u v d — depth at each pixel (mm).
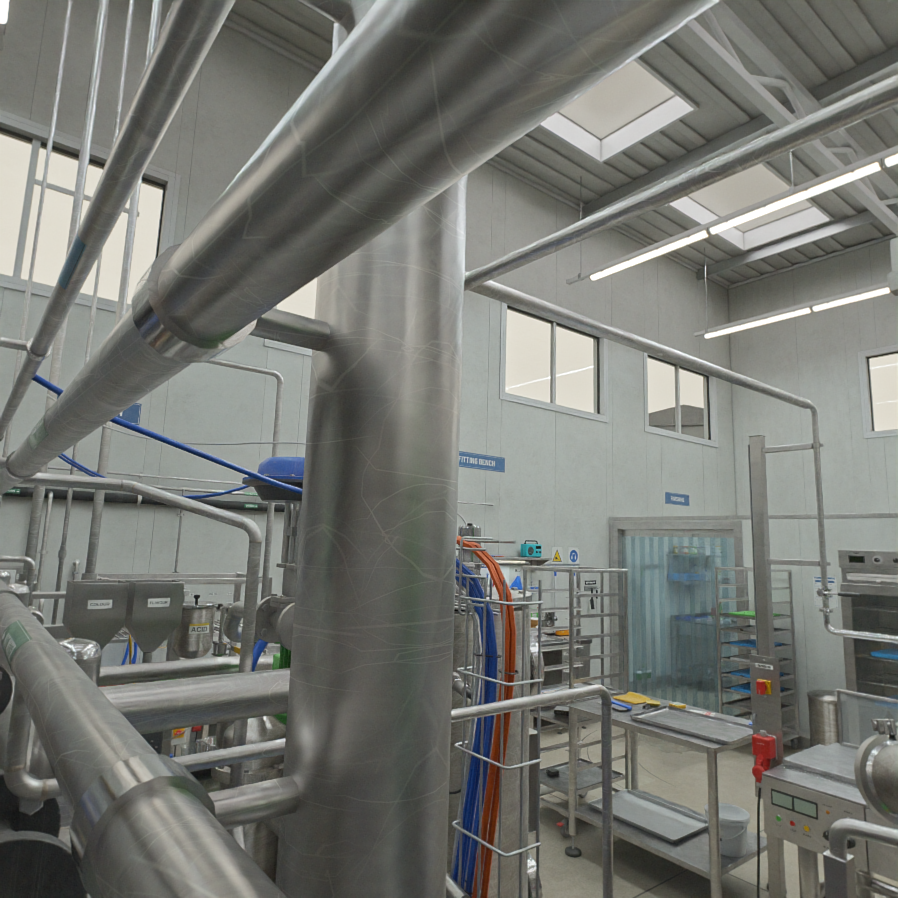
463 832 826
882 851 2525
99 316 4717
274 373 2890
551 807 4146
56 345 2418
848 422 9099
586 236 1384
